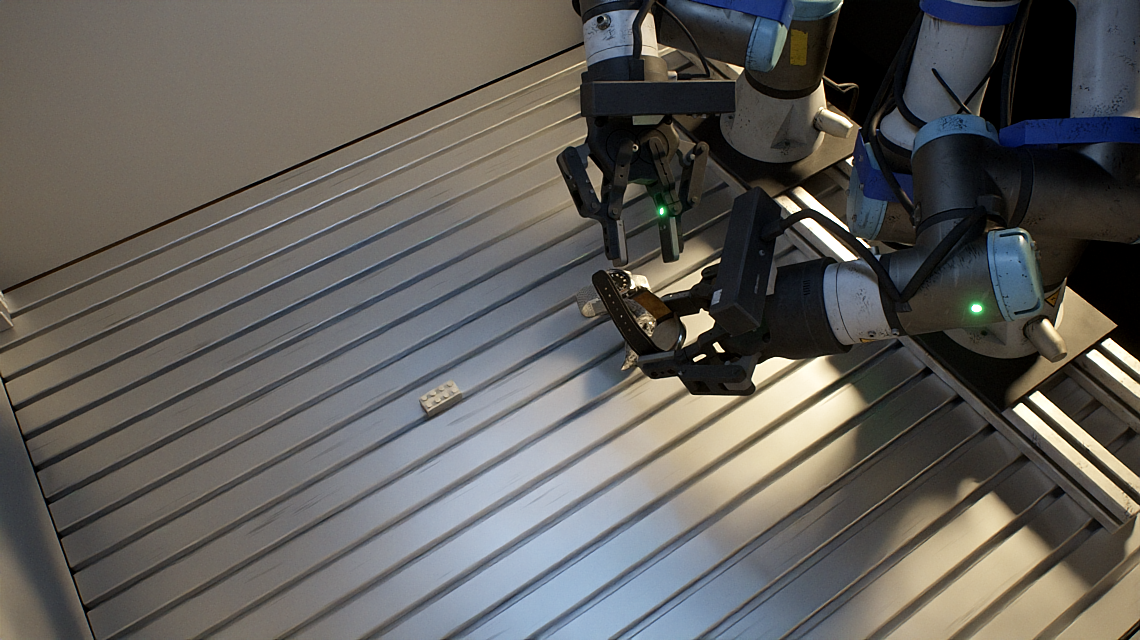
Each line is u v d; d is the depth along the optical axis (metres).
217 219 1.102
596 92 0.700
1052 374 0.909
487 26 1.187
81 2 0.878
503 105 1.226
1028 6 0.732
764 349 0.705
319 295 1.039
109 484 0.891
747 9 0.824
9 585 0.674
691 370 0.721
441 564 0.840
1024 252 0.604
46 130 0.942
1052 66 2.441
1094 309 0.957
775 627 0.804
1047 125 0.671
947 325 0.643
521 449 0.925
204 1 0.947
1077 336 0.936
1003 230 0.628
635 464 0.905
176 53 0.967
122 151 1.007
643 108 0.714
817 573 0.834
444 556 0.845
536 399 0.961
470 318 1.018
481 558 0.844
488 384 0.970
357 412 0.940
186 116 1.023
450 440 0.919
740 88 1.077
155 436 0.923
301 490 0.899
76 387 0.958
